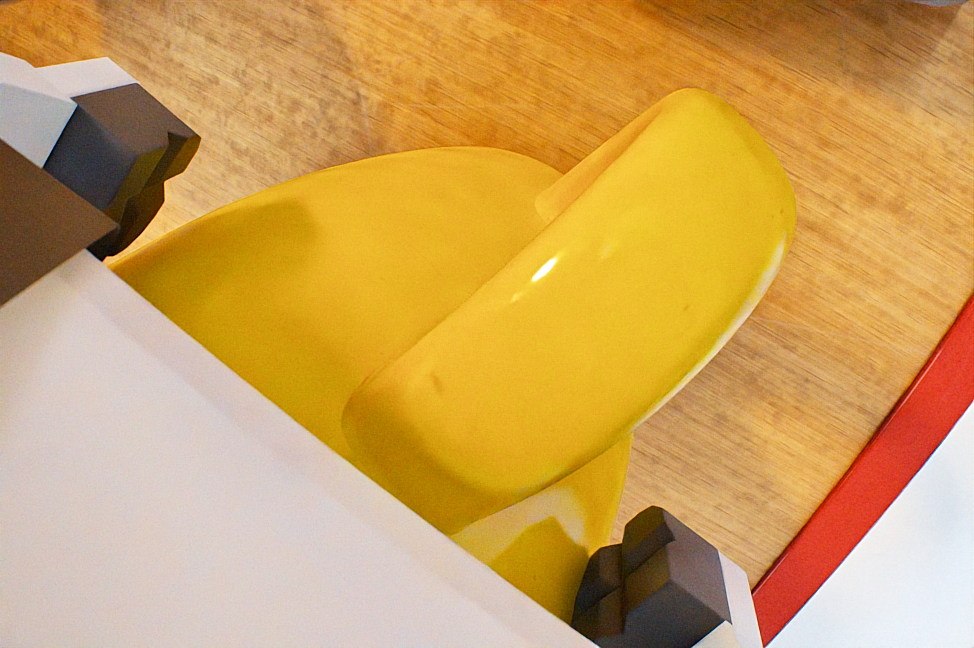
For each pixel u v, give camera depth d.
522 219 0.129
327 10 0.173
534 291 0.066
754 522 0.189
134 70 0.202
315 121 0.187
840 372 0.164
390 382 0.075
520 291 0.067
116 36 0.199
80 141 0.080
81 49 0.206
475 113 0.171
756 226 0.070
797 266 0.158
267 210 0.112
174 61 0.196
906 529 0.168
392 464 0.078
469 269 0.110
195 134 0.092
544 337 0.066
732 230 0.068
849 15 0.133
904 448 0.161
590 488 0.109
